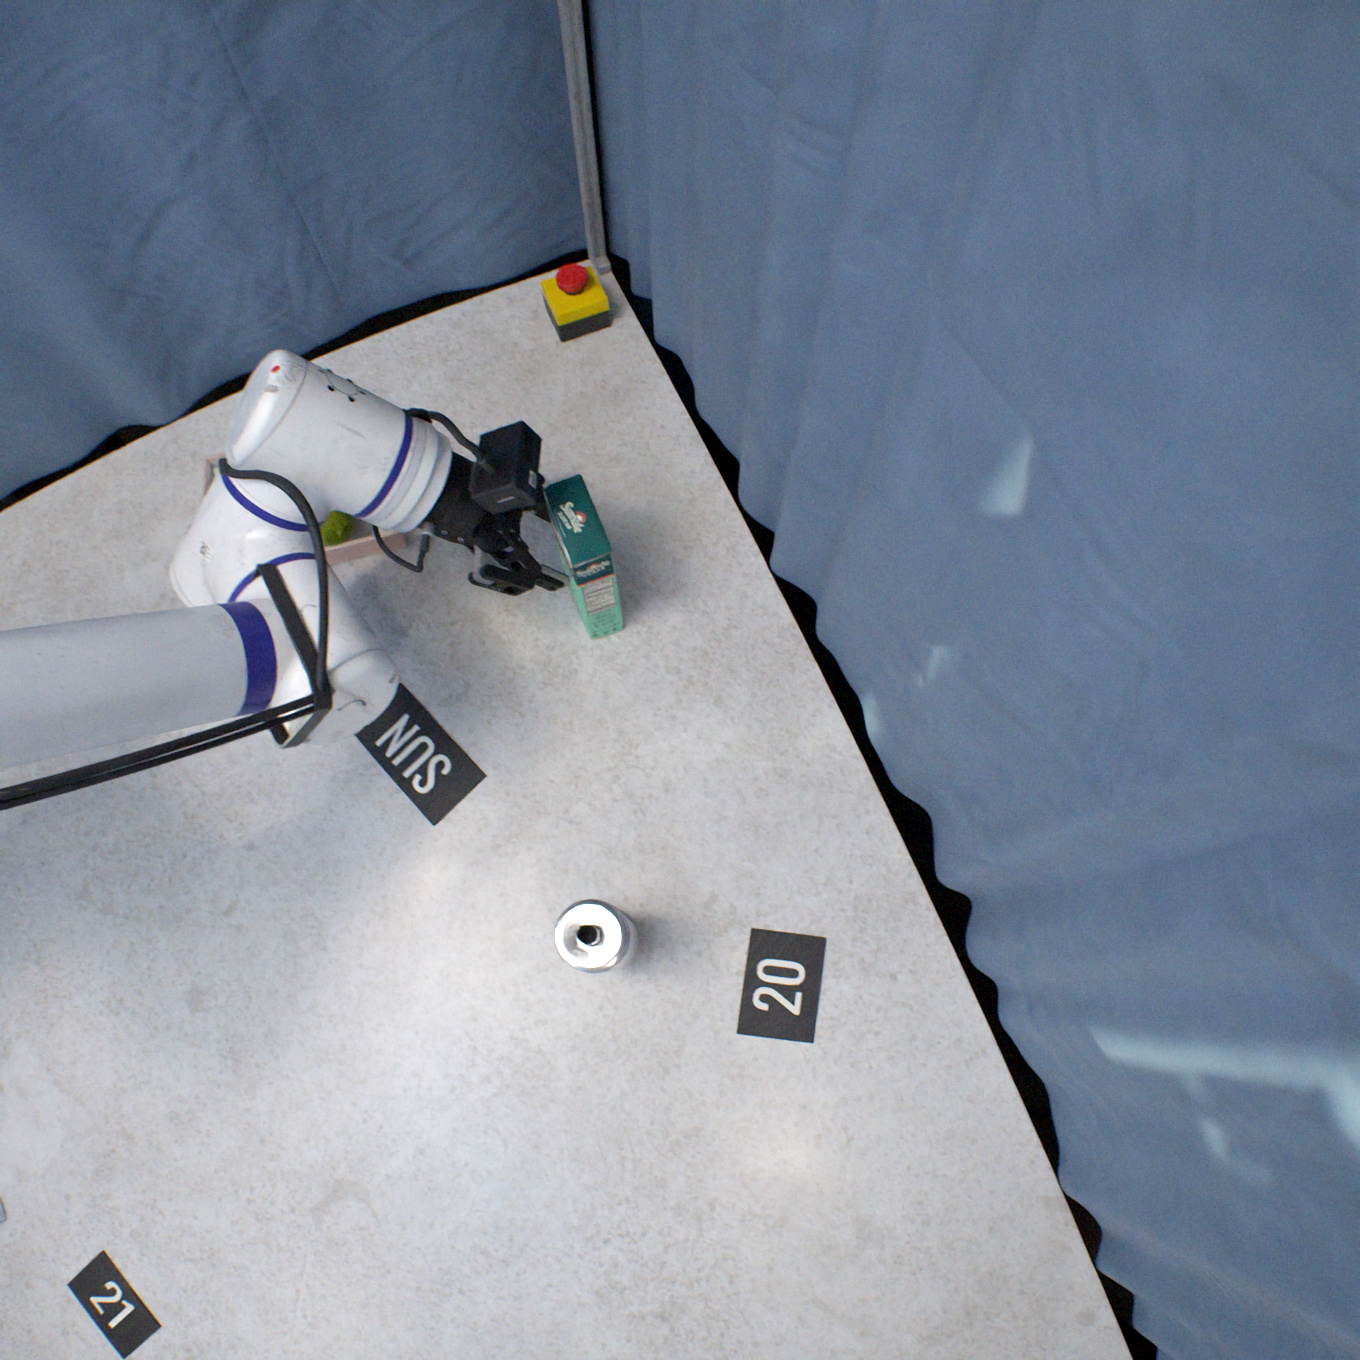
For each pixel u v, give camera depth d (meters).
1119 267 0.311
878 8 0.361
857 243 0.482
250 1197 0.726
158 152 0.685
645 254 0.981
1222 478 0.302
